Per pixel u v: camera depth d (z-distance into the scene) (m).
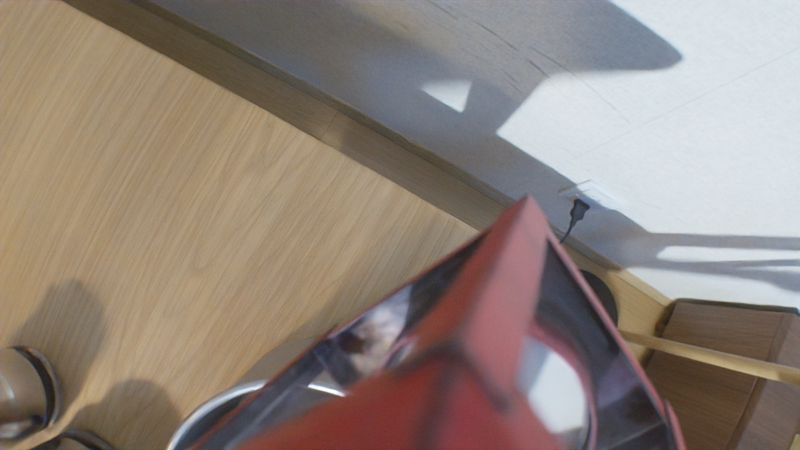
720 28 0.278
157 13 0.950
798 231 0.433
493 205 1.002
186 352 0.250
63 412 0.239
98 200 0.250
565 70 0.445
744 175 0.416
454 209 0.994
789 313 0.606
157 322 0.249
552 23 0.388
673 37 0.317
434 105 0.714
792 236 0.450
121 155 0.254
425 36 0.529
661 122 0.429
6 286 0.241
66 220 0.248
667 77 0.364
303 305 0.258
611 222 0.760
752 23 0.255
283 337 0.256
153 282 0.251
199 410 0.144
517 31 0.428
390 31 0.560
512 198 0.945
